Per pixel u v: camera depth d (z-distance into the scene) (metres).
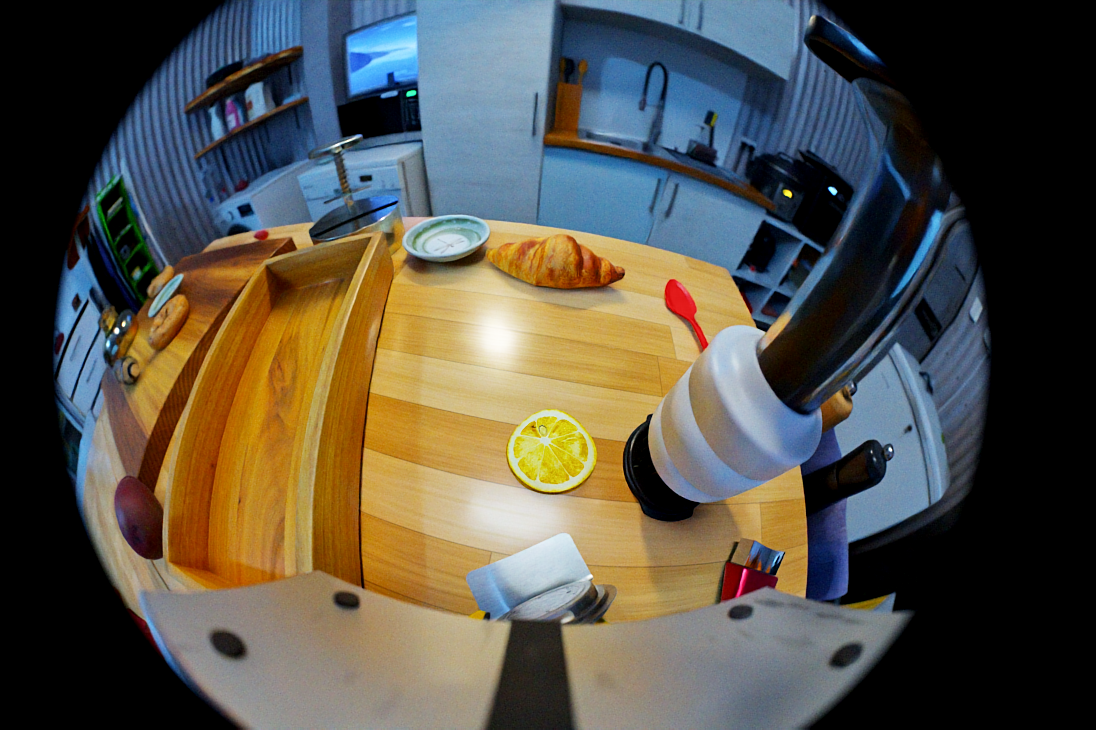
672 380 0.205
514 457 0.162
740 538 0.129
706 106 0.847
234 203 0.878
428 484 0.153
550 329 0.231
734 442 0.078
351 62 0.728
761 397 0.074
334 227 0.252
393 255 0.293
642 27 0.556
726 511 0.142
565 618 0.064
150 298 0.230
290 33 0.470
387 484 0.150
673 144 1.083
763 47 0.325
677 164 0.810
